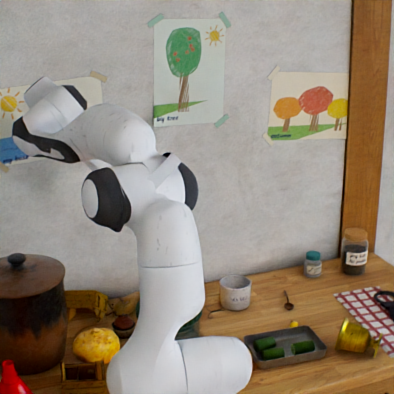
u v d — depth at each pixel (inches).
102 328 70.54
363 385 68.88
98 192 45.24
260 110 82.23
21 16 69.32
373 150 89.24
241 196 85.12
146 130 48.35
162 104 77.68
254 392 64.72
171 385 43.82
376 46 84.39
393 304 79.27
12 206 75.52
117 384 43.65
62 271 67.83
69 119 58.31
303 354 68.77
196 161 81.50
